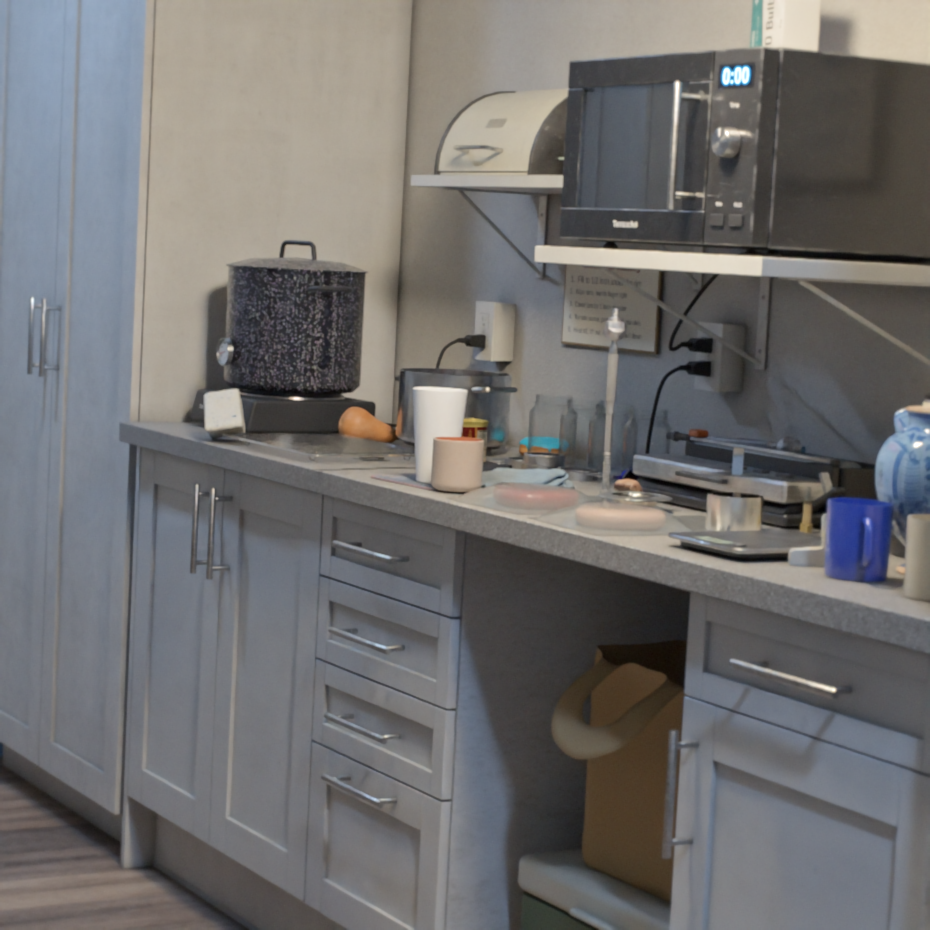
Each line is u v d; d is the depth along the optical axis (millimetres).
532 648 3633
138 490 4621
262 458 4035
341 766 3868
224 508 4268
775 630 2864
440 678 3581
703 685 2994
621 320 3516
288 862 4042
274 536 4104
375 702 3764
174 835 4633
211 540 4223
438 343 4771
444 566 3569
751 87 3185
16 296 5233
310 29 4744
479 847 3622
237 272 4466
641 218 3414
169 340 4660
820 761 2790
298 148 4759
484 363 4613
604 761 3491
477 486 3599
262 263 4441
